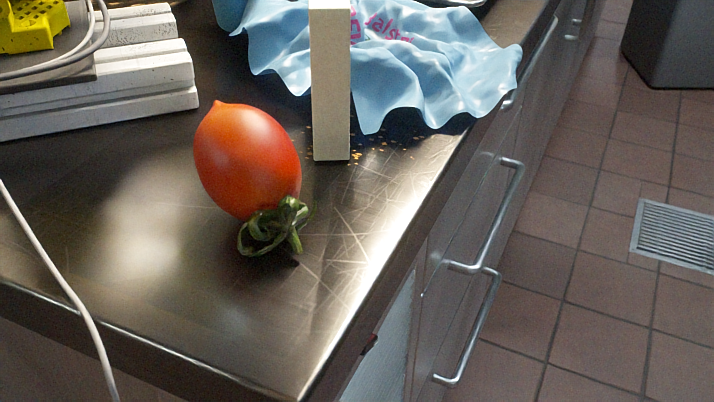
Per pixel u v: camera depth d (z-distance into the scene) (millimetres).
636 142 2141
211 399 310
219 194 340
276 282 337
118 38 497
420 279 676
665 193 1921
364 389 588
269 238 348
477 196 882
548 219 1816
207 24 597
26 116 433
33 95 424
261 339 308
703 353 1453
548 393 1362
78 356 359
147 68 442
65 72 420
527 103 1116
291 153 348
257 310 322
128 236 364
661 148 2115
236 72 522
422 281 689
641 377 1399
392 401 743
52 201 388
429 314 787
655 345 1469
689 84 2411
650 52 2421
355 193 399
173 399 338
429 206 404
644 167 2027
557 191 1922
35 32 435
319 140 413
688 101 2364
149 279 338
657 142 2143
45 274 339
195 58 541
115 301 325
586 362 1428
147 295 329
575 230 1781
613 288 1608
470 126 464
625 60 2624
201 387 307
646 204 1878
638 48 2518
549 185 1945
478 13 628
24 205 384
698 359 1440
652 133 2187
